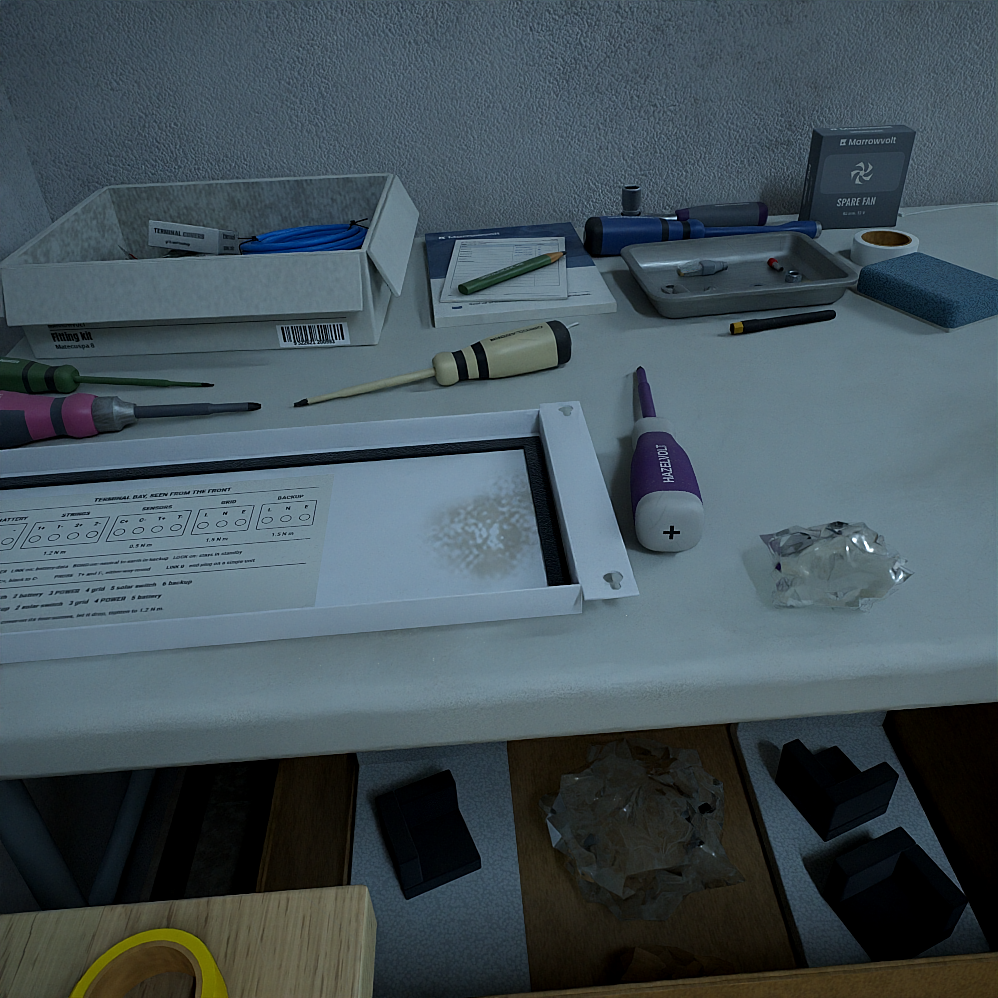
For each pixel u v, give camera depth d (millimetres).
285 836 815
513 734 385
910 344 620
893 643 381
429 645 391
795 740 1094
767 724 1195
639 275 688
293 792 858
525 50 814
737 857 1083
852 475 488
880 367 593
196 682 378
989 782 973
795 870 1035
